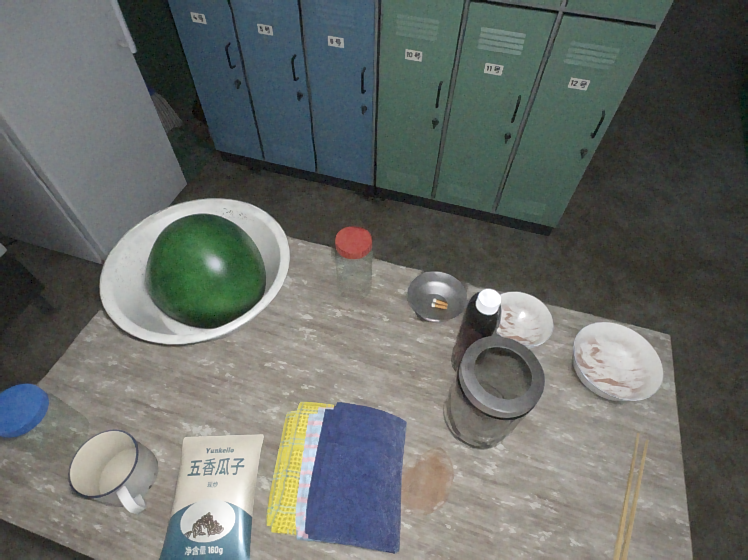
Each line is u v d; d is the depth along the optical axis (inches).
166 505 26.28
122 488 24.13
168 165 76.85
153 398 30.19
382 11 57.43
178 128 90.43
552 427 29.45
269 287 33.98
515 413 23.13
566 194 69.68
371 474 25.45
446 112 65.76
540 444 28.77
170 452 28.09
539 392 23.65
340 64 64.42
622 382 31.19
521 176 69.67
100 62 58.73
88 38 56.18
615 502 26.78
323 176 84.99
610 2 48.75
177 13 66.18
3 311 59.19
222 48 68.45
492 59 57.30
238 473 26.30
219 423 29.24
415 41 58.55
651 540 25.61
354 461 25.69
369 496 24.74
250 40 65.91
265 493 26.76
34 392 24.97
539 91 58.60
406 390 30.84
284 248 32.98
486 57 57.33
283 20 61.93
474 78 59.94
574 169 65.87
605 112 58.07
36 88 51.49
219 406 29.93
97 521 25.72
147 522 25.73
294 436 27.79
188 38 68.94
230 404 30.03
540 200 72.10
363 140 73.76
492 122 64.10
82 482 24.98
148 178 72.96
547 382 31.37
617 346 32.29
